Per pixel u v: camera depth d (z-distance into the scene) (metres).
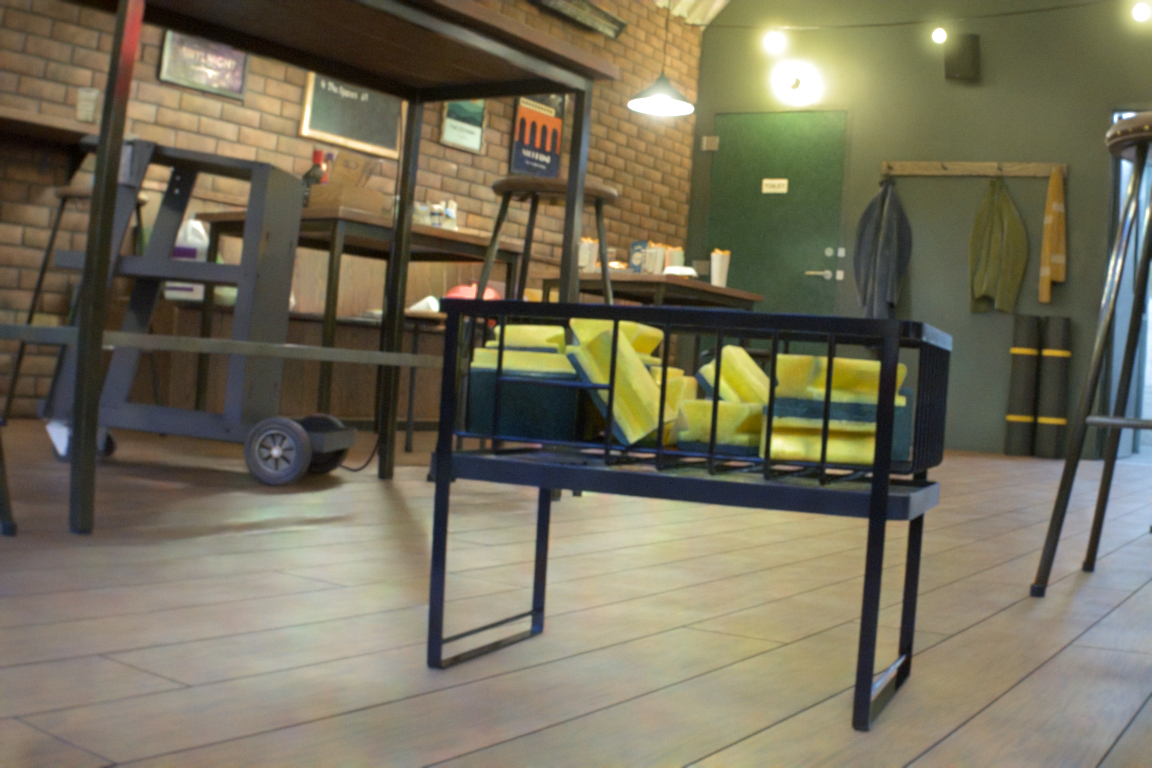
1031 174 7.527
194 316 4.332
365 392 5.178
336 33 2.635
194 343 2.273
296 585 1.583
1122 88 7.318
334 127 5.529
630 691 1.194
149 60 4.564
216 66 4.870
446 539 1.208
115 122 1.785
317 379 4.921
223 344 2.339
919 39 7.866
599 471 1.171
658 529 2.546
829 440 1.152
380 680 1.145
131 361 3.090
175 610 1.342
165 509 2.181
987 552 2.507
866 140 7.998
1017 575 2.187
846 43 8.073
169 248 3.095
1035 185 7.534
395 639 1.329
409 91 3.138
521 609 1.570
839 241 8.052
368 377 5.189
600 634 1.456
